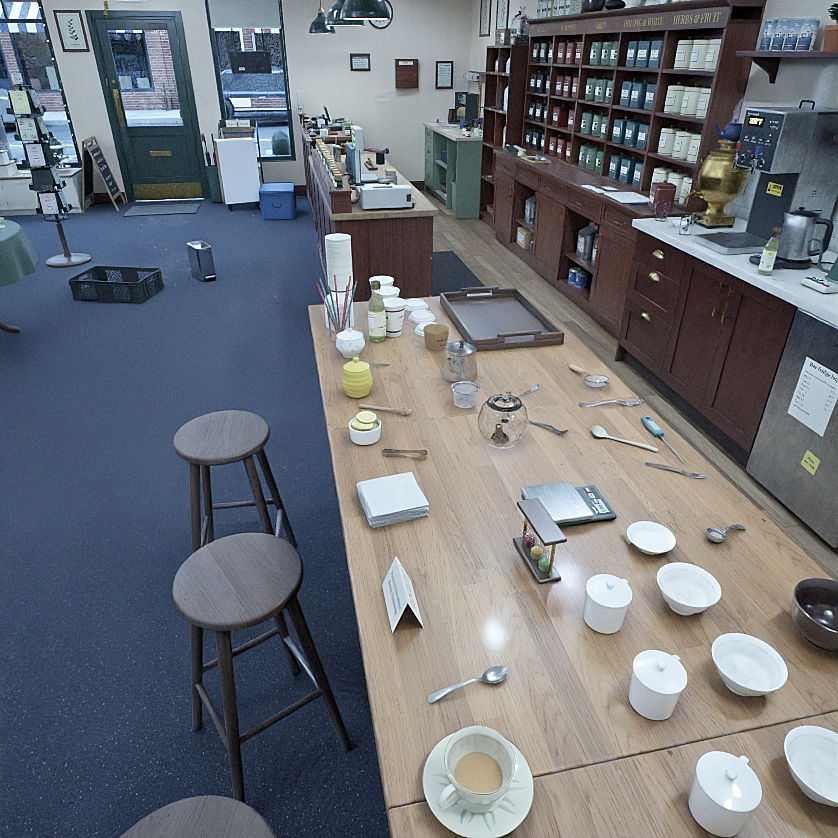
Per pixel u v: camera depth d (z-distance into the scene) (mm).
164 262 5987
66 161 8609
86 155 7650
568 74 5530
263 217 7461
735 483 2947
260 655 2106
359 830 1634
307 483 2942
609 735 887
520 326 2178
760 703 931
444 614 1078
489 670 974
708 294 3123
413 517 1294
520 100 6209
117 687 1999
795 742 840
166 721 1898
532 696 941
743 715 914
